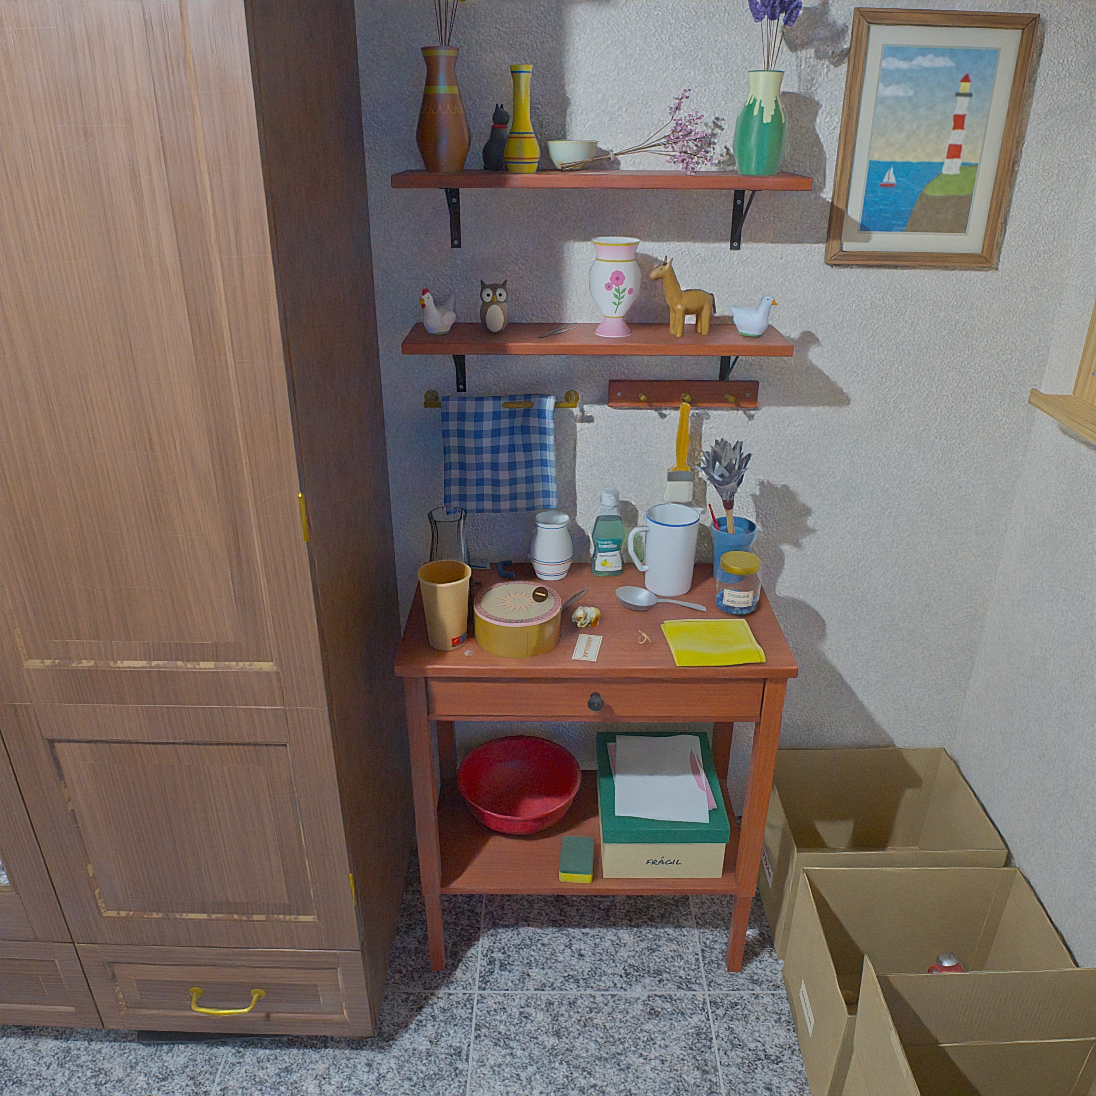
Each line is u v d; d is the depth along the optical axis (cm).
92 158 95.3
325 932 146.7
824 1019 150.8
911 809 207.4
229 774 132.3
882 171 149.2
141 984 153.2
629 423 170.1
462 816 188.7
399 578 184.9
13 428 108.9
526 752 197.0
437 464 173.9
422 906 196.7
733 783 208.1
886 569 183.5
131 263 100.2
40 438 109.4
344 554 136.0
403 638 154.6
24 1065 160.5
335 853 138.9
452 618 148.0
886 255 154.7
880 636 190.5
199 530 114.8
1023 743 172.3
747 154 138.3
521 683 150.0
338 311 130.9
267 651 123.6
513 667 146.8
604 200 152.7
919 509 177.6
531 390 167.4
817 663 193.5
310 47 113.3
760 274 157.9
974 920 172.9
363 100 145.9
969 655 192.5
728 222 154.1
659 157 149.6
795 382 166.4
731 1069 162.0
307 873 141.9
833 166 150.0
